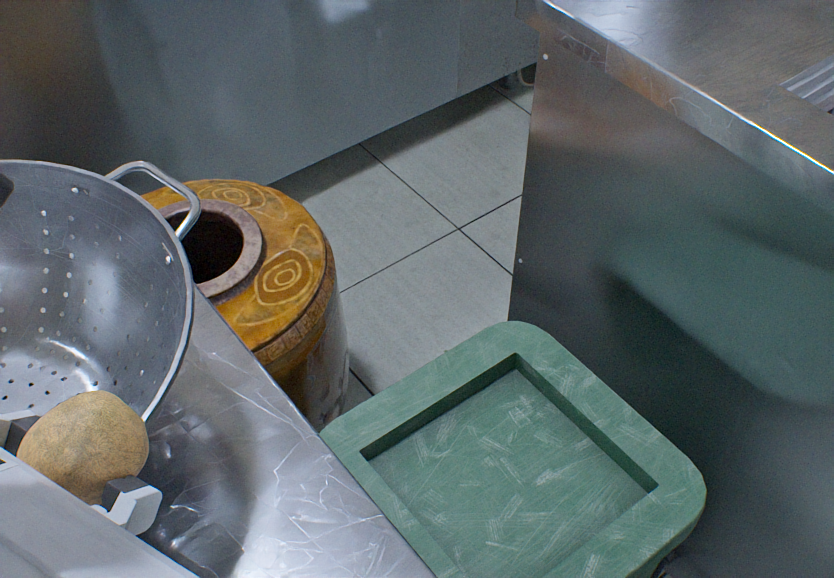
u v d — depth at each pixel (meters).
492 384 1.086
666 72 0.842
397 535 0.517
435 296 1.790
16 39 1.339
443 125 2.175
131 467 0.345
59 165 0.560
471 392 1.074
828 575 0.984
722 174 0.852
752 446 0.994
